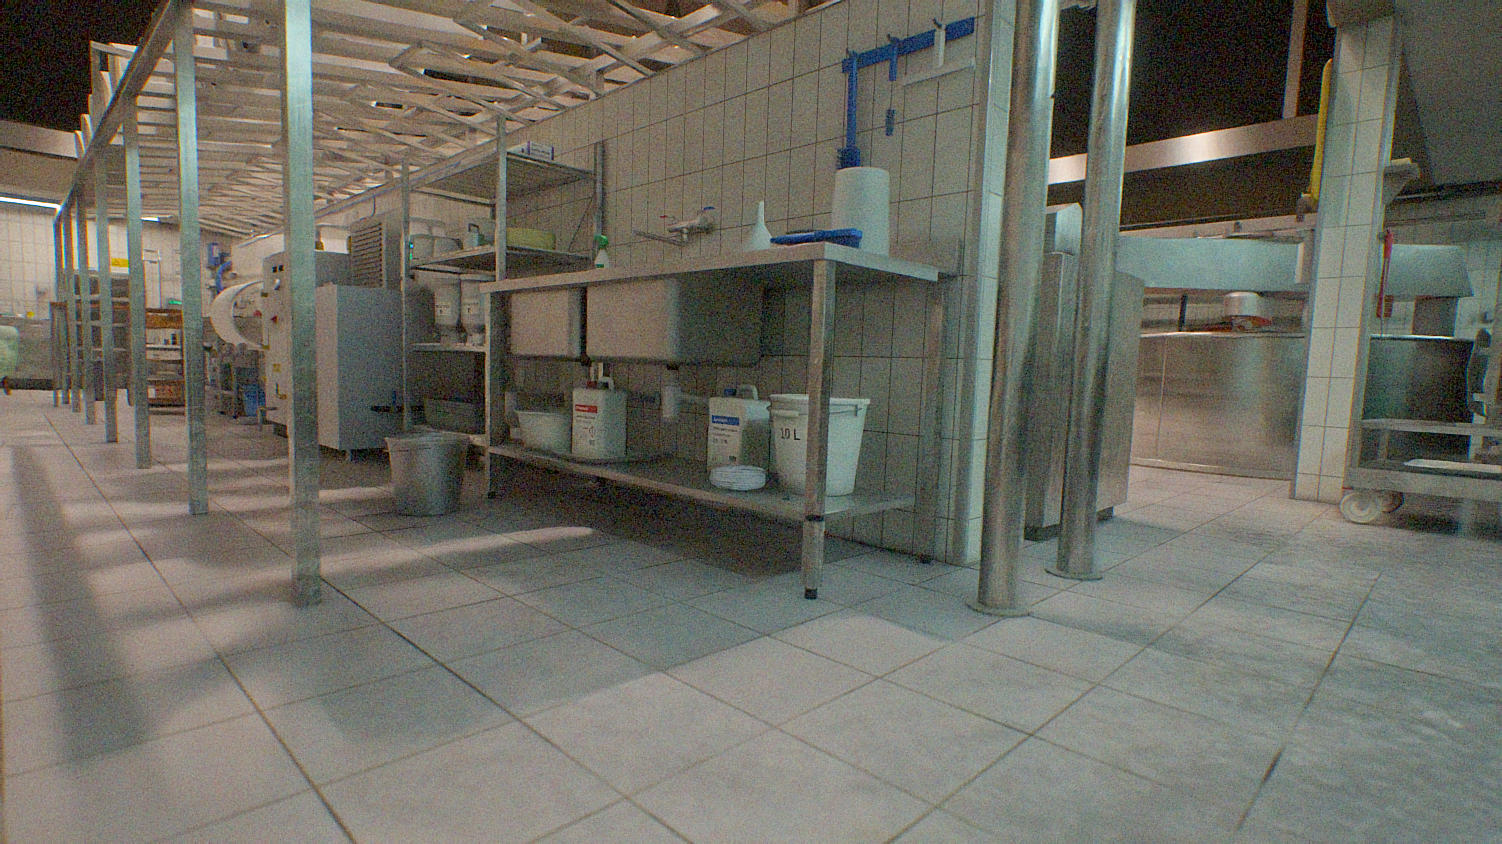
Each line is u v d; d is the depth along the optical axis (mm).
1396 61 3587
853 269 2171
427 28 3269
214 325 6767
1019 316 1784
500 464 3283
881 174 2121
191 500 2632
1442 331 5600
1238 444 4735
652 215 3289
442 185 3896
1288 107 6927
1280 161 7327
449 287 3898
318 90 3814
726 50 2923
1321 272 3766
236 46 3362
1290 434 4606
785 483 2190
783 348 2776
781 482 2211
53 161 8676
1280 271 5487
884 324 2458
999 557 1841
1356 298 3674
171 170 5488
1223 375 4762
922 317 2357
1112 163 2095
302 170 1652
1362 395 3815
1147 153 7775
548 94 3968
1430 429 3025
